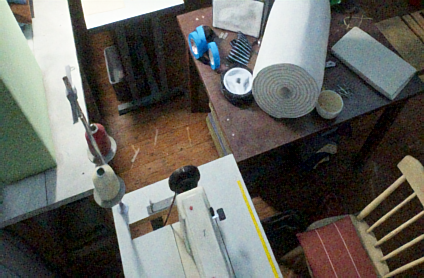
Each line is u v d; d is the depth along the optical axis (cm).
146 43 296.8
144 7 197.9
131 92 245.8
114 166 235.5
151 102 260.3
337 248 158.2
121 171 233.5
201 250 100.8
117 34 206.5
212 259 99.5
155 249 127.5
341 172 234.3
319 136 211.4
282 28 150.7
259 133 160.3
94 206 148.1
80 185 131.6
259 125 162.6
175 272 123.4
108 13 195.0
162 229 131.4
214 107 167.9
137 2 200.2
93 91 269.2
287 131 160.9
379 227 214.8
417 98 267.7
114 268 201.2
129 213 134.6
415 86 175.5
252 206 136.4
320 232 162.7
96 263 202.5
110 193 103.4
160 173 233.0
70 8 258.2
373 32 195.9
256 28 187.9
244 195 138.7
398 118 257.7
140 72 272.2
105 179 99.8
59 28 176.4
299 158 229.0
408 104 264.6
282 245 200.8
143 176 231.8
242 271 123.7
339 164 237.4
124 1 200.5
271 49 146.7
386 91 170.3
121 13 195.1
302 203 222.6
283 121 163.8
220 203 137.0
